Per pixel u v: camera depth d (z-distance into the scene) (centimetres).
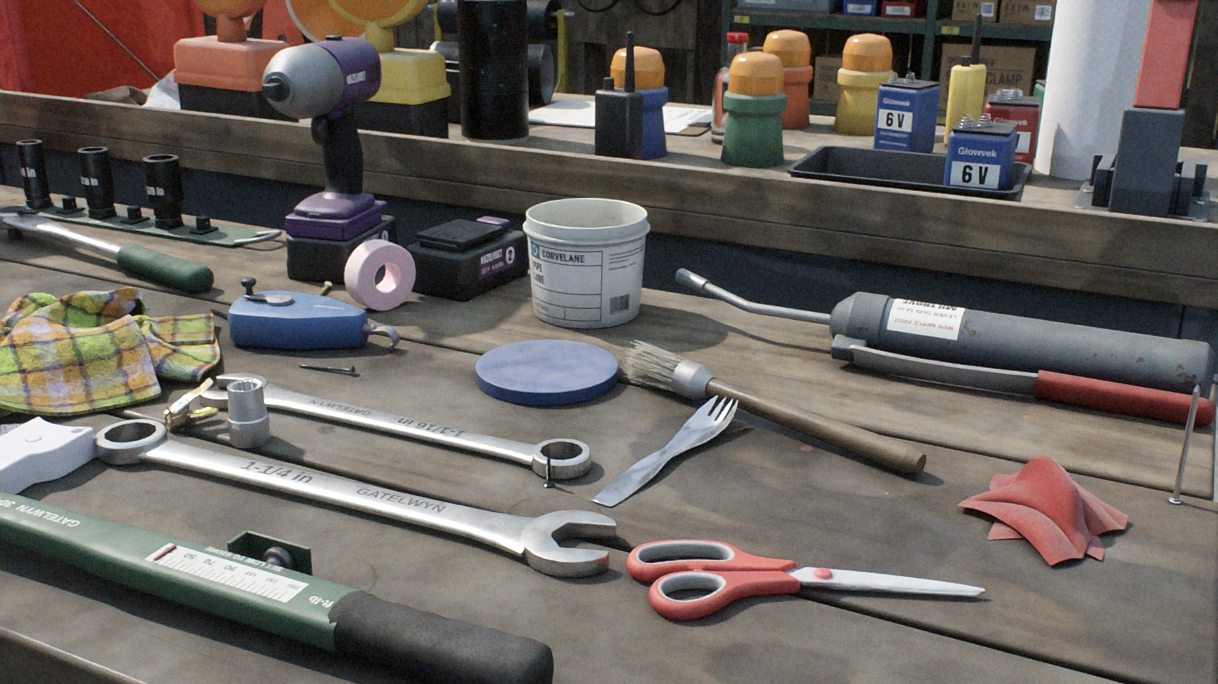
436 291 122.2
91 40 232.6
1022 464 87.2
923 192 121.3
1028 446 90.0
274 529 77.3
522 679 58.5
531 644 60.4
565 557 72.0
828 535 77.2
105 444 85.3
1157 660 64.7
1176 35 123.4
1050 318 119.9
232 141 160.3
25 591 70.2
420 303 120.7
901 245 123.0
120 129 169.3
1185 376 94.0
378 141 149.3
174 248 138.8
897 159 141.1
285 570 67.1
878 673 63.4
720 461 87.3
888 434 92.6
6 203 158.5
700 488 83.2
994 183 126.3
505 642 60.4
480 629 61.6
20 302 105.2
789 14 554.1
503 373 100.0
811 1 546.1
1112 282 114.7
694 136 175.6
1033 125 145.9
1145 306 115.5
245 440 88.4
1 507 72.8
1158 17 124.2
